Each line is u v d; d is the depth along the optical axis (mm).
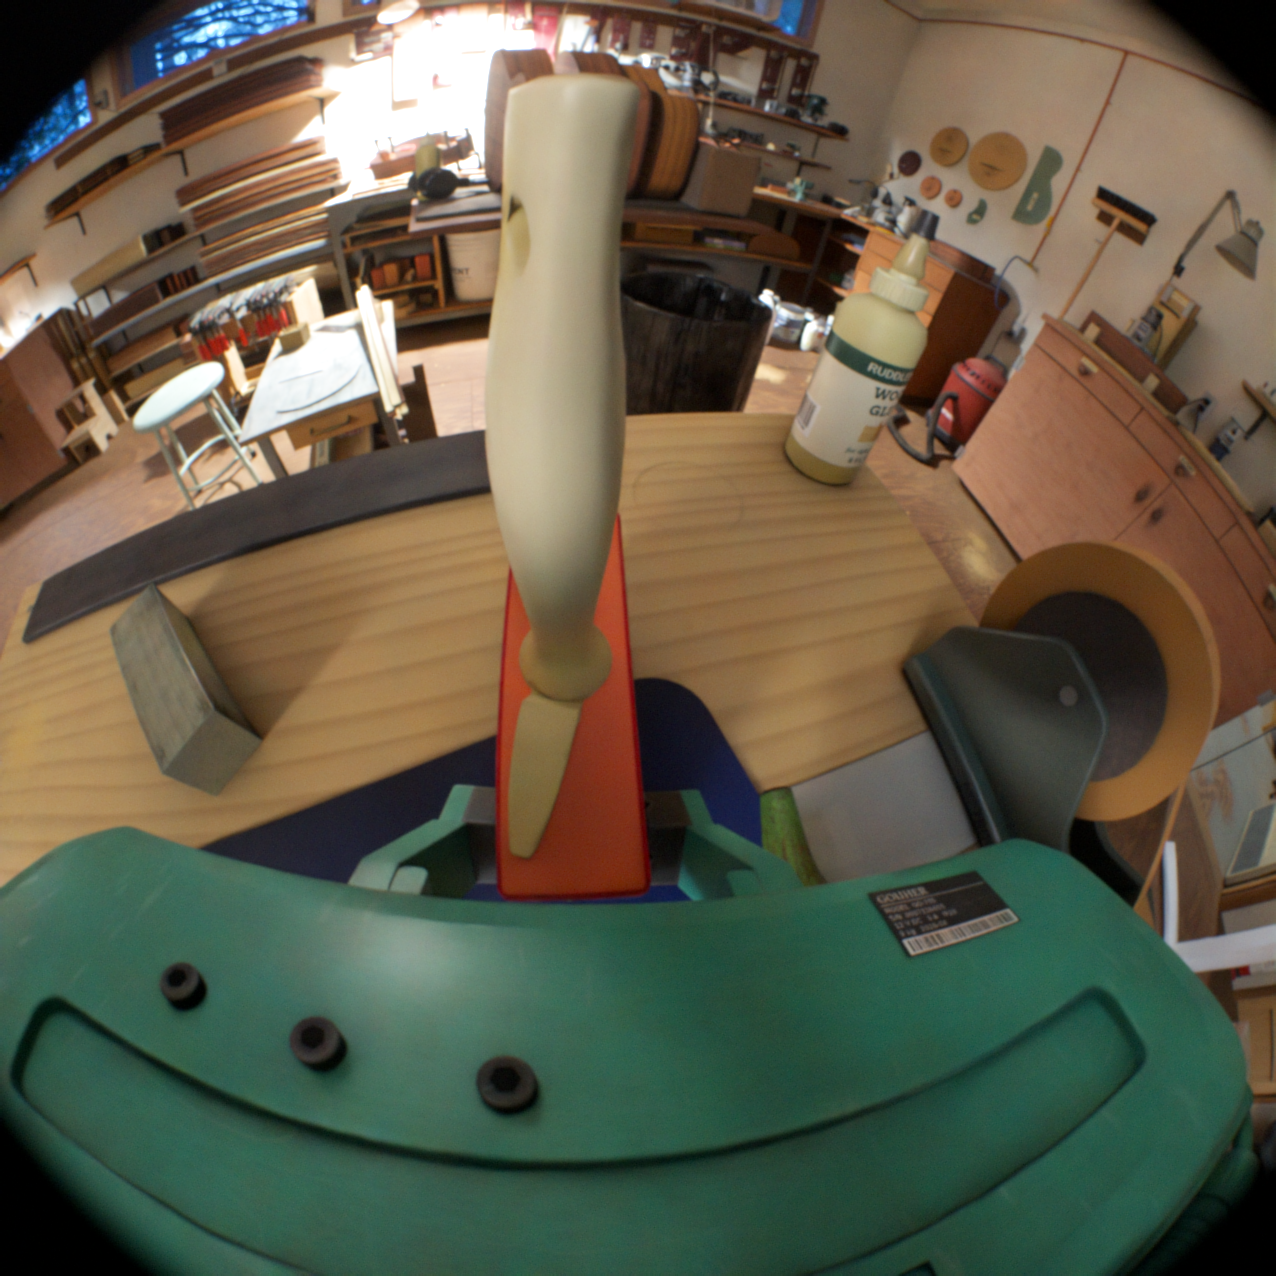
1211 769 1198
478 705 175
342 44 580
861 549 249
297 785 145
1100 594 117
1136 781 106
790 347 2200
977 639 169
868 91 1293
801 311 2108
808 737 187
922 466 1770
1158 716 97
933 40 809
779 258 1993
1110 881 128
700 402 1147
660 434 276
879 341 186
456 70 953
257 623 175
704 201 726
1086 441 1057
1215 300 564
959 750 178
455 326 1921
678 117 556
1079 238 985
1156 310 747
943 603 239
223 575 184
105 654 146
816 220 2132
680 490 251
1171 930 779
